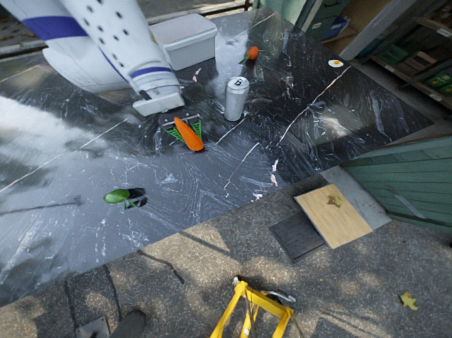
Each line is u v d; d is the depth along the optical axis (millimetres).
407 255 961
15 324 821
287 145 378
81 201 321
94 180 339
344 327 825
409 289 893
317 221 906
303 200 954
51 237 294
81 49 212
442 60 1273
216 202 322
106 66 235
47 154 364
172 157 363
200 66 492
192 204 320
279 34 565
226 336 808
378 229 1020
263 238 994
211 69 487
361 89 456
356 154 369
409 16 1379
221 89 452
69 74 231
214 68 489
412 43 1442
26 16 169
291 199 1095
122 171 348
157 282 898
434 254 964
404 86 1489
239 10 1914
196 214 312
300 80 469
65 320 829
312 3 720
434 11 1258
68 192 328
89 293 876
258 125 401
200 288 888
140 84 195
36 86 452
